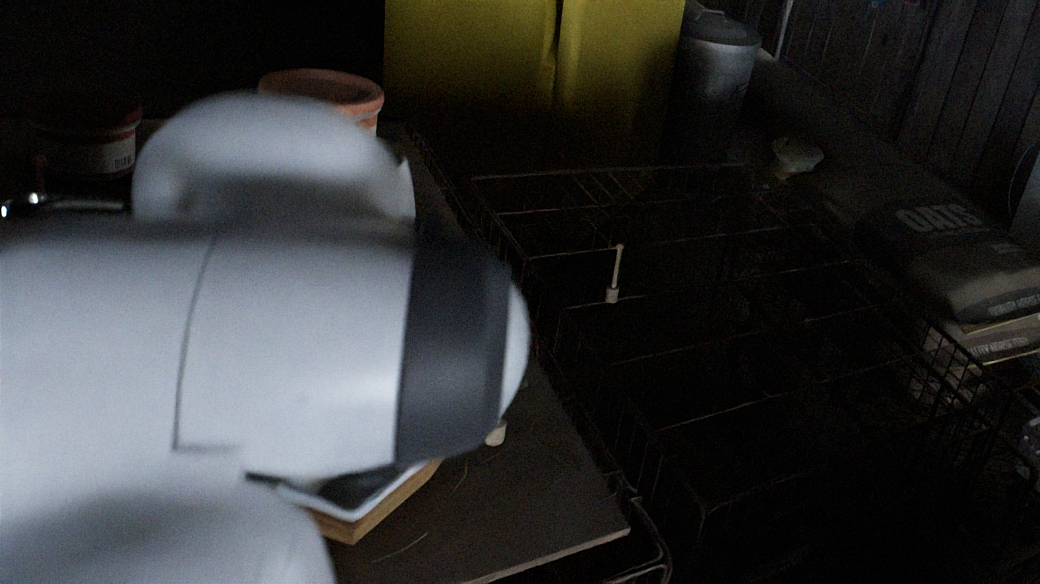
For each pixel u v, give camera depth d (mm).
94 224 321
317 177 395
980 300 1879
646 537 1894
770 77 5055
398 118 1681
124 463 299
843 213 2069
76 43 3041
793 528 1888
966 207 2245
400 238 371
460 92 2508
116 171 1242
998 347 2025
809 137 3122
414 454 356
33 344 289
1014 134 4080
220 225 338
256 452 322
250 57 3327
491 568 880
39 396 287
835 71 5005
